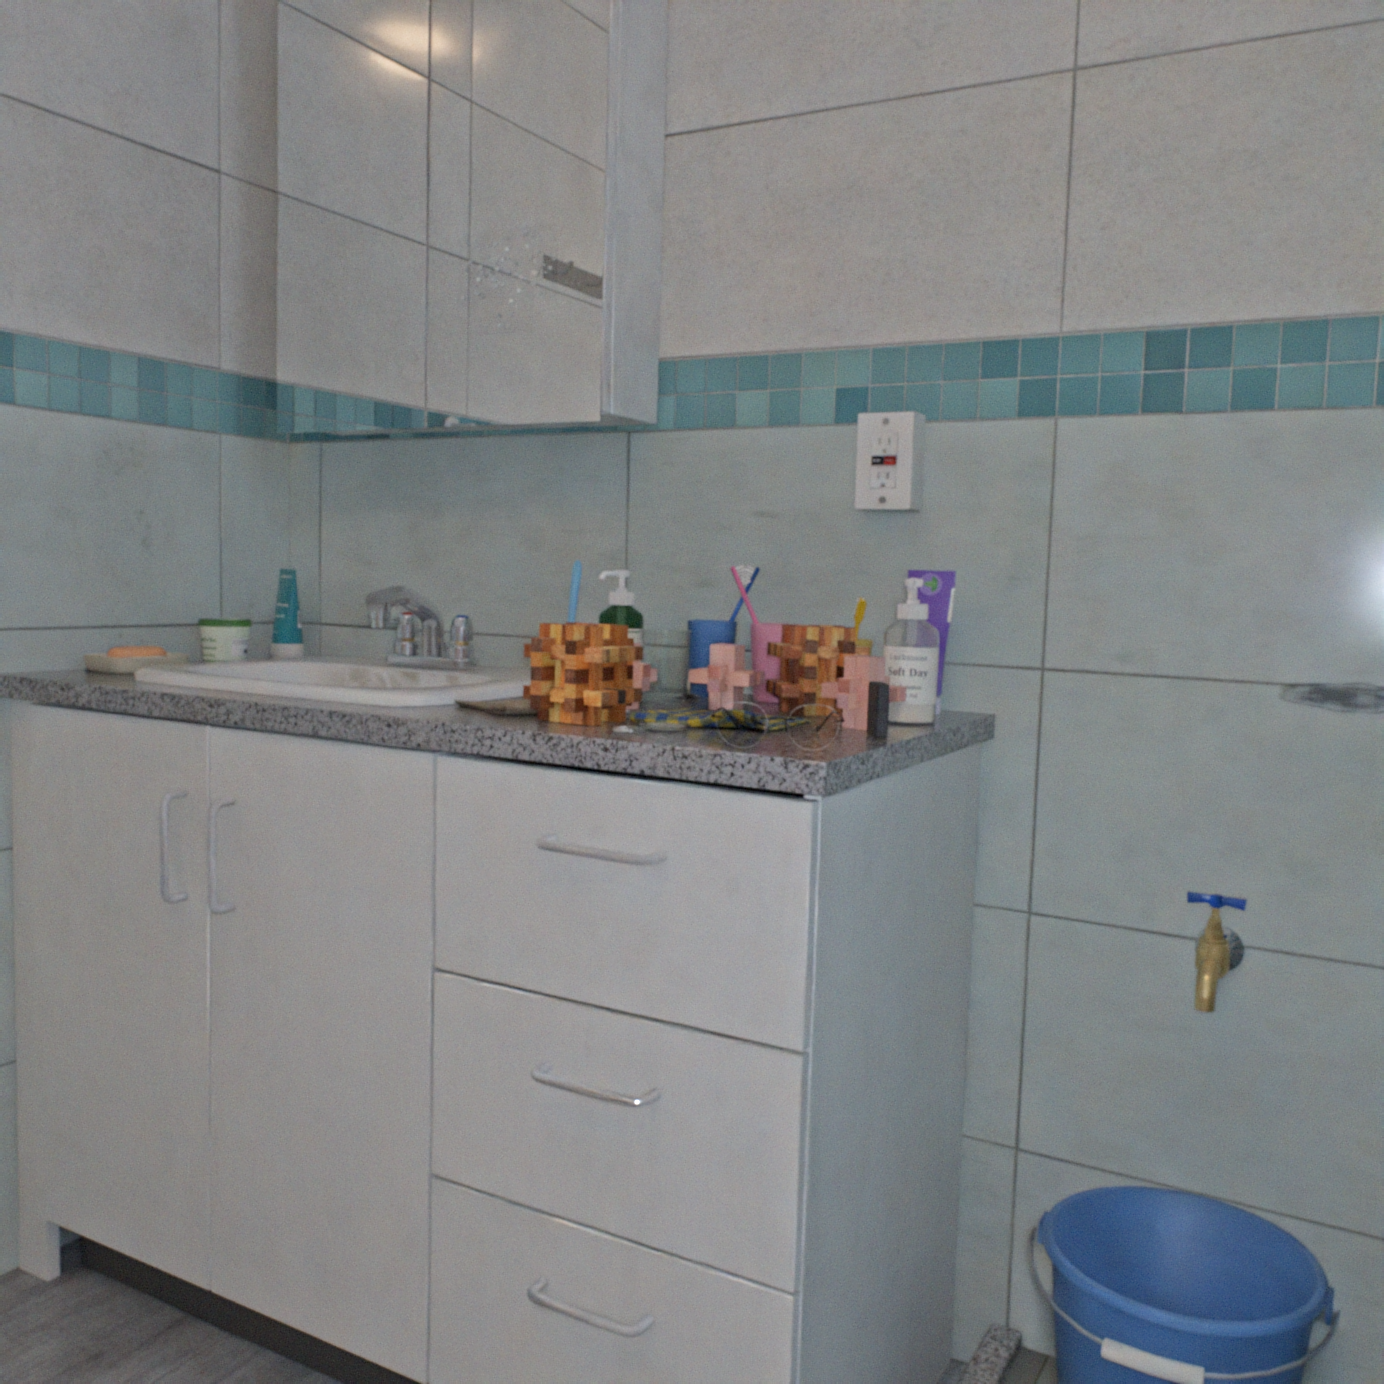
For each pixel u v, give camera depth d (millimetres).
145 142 1866
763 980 1179
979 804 1600
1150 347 1468
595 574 1860
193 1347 1643
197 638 2006
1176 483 1463
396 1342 1436
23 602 1750
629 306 1709
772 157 1683
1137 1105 1527
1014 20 1520
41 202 1734
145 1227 1642
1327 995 1419
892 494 1587
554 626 1354
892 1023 1370
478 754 1314
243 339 2044
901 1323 1469
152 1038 1612
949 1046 1560
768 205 1690
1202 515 1452
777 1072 1177
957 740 1454
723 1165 1212
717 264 1732
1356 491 1375
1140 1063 1523
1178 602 1470
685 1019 1223
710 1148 1218
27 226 1719
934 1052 1509
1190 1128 1499
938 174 1576
